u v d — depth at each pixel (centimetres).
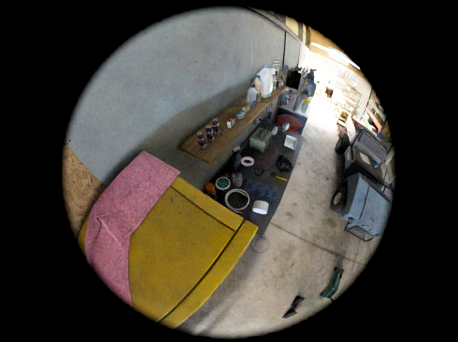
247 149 144.8
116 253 21.3
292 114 203.3
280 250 154.3
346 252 127.5
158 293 17.3
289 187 212.9
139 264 21.2
